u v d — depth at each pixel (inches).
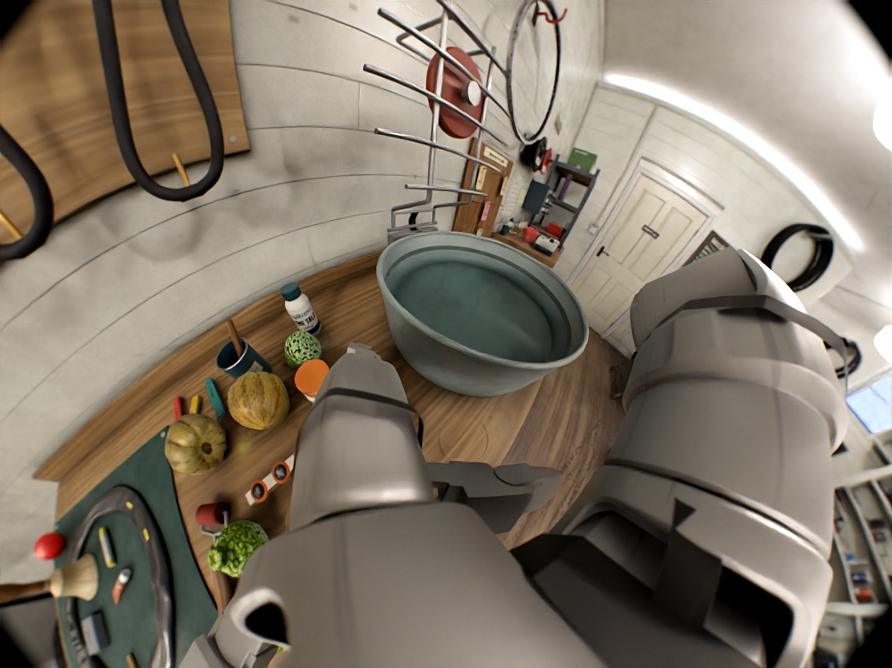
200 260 6.22
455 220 27.04
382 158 12.39
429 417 10.66
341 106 6.66
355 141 9.59
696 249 28.19
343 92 5.87
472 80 4.94
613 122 26.22
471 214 28.75
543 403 48.57
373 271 20.65
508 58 6.76
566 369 59.41
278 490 5.70
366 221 16.40
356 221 15.52
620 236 51.22
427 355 9.29
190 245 5.18
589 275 71.20
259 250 9.80
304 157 7.94
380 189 14.85
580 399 50.92
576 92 19.35
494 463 9.12
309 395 8.58
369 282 19.00
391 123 10.09
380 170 13.24
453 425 10.53
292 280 13.88
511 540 23.24
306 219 11.53
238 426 7.01
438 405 11.30
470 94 5.42
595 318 78.69
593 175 33.63
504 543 22.83
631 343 67.61
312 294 15.77
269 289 12.33
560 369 58.95
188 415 4.26
